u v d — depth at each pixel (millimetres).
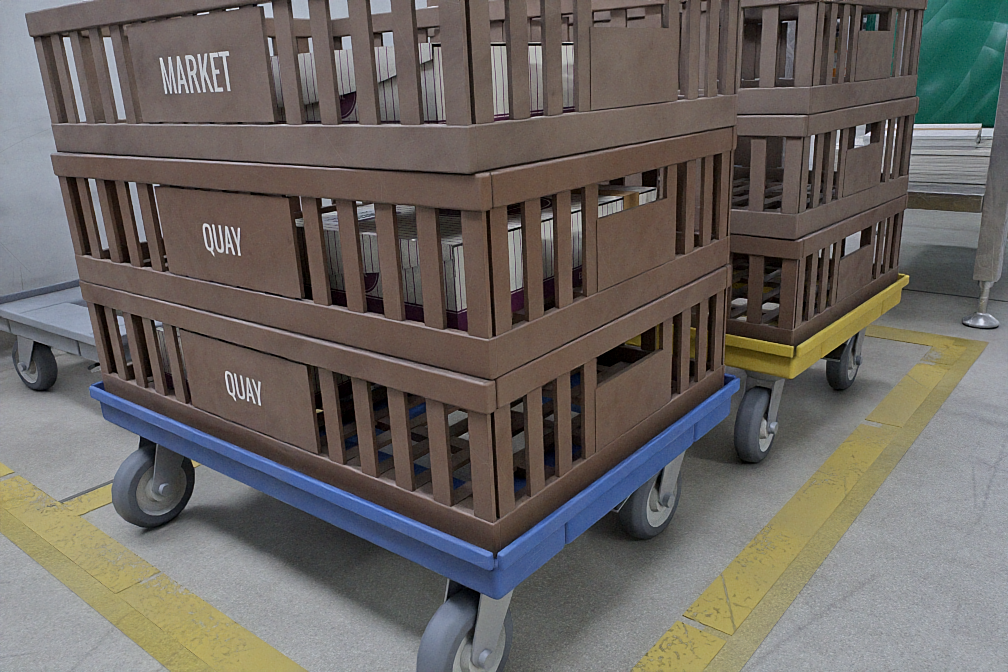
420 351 588
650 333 918
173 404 850
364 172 569
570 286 613
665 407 777
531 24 907
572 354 627
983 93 2864
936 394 1242
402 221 702
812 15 866
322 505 709
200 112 677
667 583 821
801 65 887
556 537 644
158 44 689
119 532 965
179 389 835
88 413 1327
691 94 714
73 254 1650
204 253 731
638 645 735
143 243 950
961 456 1050
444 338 569
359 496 682
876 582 807
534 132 549
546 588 823
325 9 550
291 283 662
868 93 1025
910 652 711
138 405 880
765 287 1317
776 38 897
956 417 1163
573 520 660
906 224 2490
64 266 1641
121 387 920
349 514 686
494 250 533
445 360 574
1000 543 861
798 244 937
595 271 638
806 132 902
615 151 627
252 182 654
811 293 999
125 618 806
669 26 665
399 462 636
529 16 900
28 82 1535
